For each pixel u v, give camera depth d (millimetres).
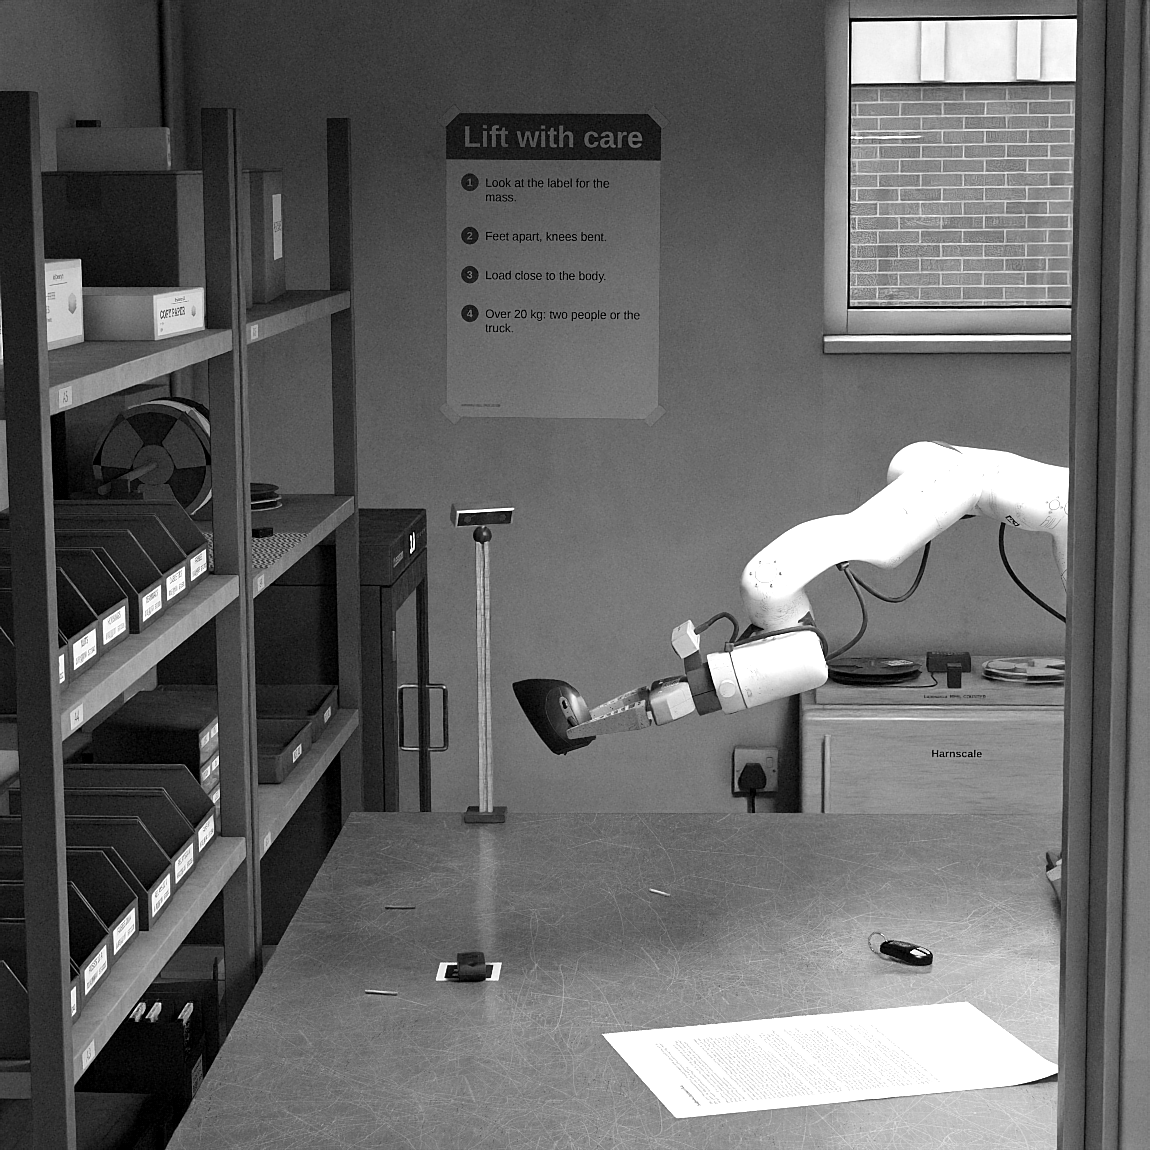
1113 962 1411
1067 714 1479
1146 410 1355
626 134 5471
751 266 5492
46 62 4463
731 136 5458
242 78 5508
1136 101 1348
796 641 3325
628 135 5471
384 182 5518
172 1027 3917
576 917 3648
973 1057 3069
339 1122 2882
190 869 3513
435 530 5615
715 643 5608
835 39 5553
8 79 4242
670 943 3524
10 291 2646
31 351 2653
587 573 5606
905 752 5015
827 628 5588
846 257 5616
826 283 5626
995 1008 3246
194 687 4704
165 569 3492
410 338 5561
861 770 5026
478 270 5531
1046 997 3287
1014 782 5010
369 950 3505
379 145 5508
